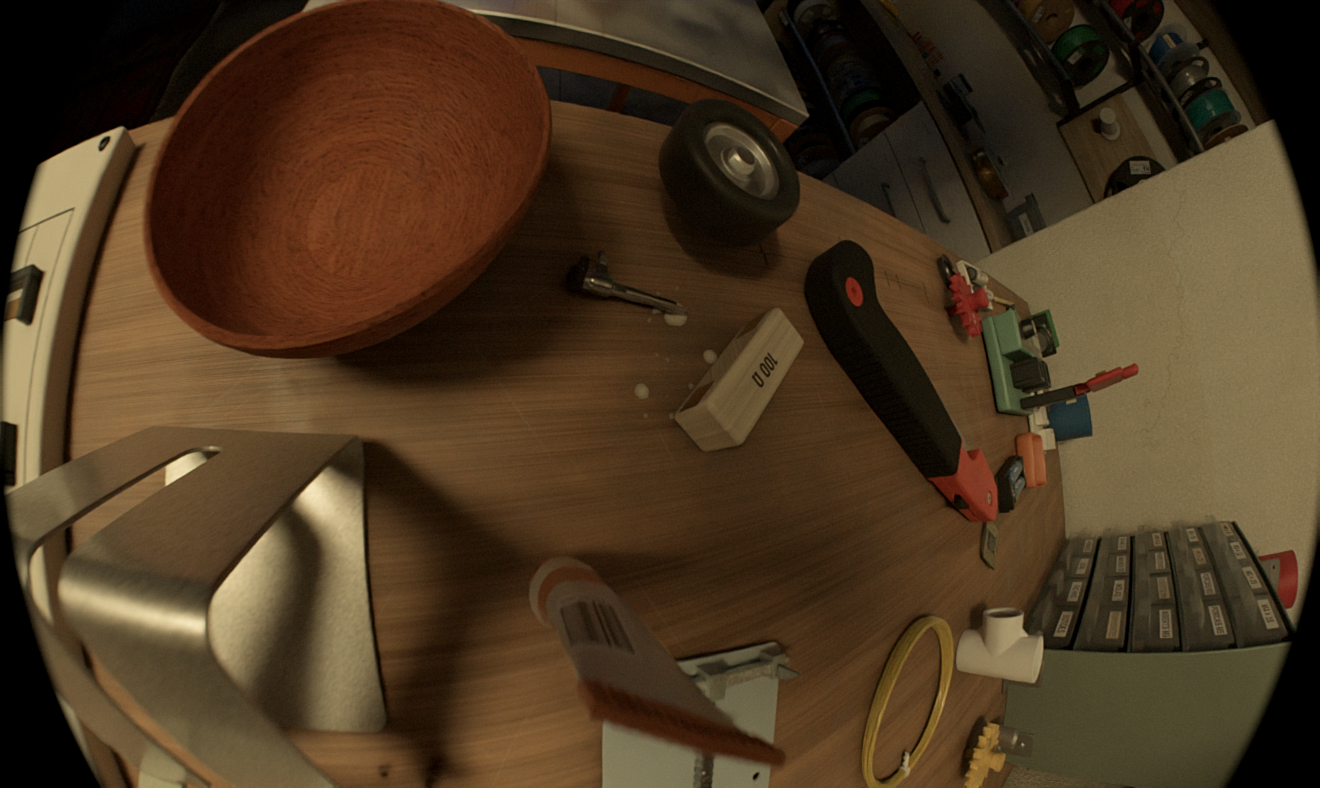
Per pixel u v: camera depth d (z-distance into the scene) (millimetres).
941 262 307
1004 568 291
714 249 180
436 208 115
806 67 1632
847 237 239
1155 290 320
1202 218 212
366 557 96
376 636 92
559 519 127
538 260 140
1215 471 228
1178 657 119
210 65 566
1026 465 332
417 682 94
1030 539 347
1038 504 381
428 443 112
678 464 150
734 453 163
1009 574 298
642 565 136
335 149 97
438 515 109
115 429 52
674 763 120
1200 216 215
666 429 151
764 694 143
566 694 115
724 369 142
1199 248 230
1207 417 246
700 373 163
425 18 84
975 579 254
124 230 55
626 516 137
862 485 198
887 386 192
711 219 140
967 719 230
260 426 86
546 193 146
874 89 1066
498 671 107
